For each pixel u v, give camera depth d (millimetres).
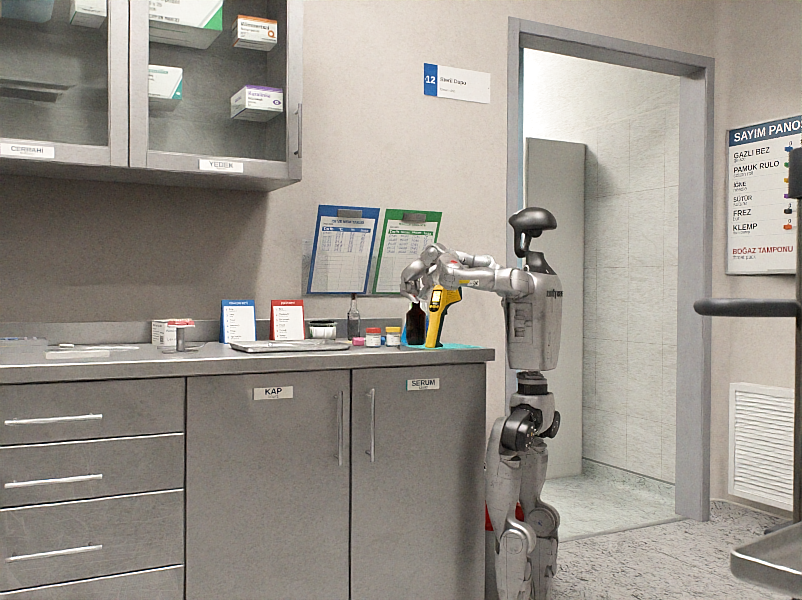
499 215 3057
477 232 3010
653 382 4008
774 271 3311
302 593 2079
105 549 1847
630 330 4154
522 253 2311
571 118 4583
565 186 4405
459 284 2140
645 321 4057
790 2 3312
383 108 2815
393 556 2205
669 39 3466
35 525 1776
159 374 1863
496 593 2663
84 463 1823
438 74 2916
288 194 2654
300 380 2068
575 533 3418
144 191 2435
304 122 2676
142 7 2111
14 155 1973
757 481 3370
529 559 2247
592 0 3259
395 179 2842
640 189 4089
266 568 2032
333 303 2736
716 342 3620
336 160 2733
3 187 2253
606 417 4319
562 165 4393
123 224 2407
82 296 2356
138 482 1880
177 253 2485
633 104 4134
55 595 1798
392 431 2197
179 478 1925
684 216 3679
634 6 3367
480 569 2342
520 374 2319
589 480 4370
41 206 2300
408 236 2772
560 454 4417
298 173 2325
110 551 1852
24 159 1988
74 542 1815
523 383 2300
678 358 3712
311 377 2082
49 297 2314
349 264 2710
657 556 3130
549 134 4767
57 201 2320
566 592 2752
